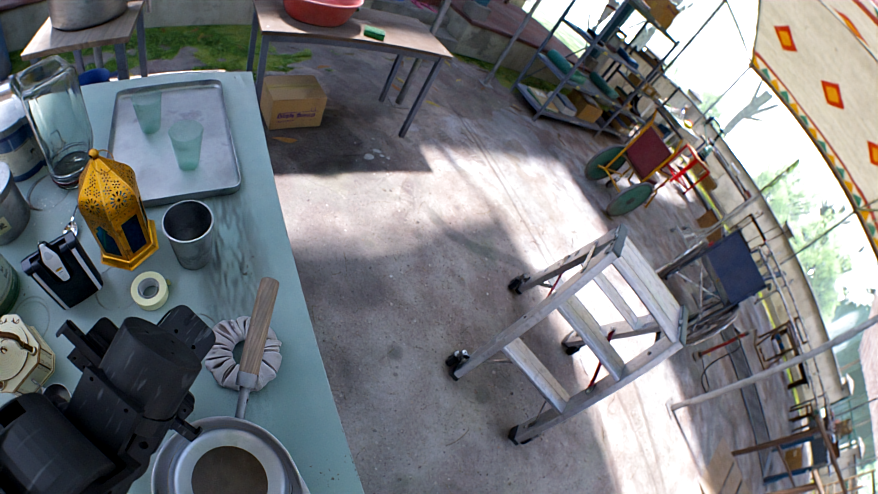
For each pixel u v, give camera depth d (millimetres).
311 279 1413
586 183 2663
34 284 400
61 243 336
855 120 1240
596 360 1705
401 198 1791
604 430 1497
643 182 2148
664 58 2317
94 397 163
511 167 2311
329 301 1391
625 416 1586
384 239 1626
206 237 447
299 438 440
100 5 556
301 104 1683
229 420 353
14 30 1365
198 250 457
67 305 398
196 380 433
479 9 2721
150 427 183
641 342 1929
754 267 1483
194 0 1931
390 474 1133
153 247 493
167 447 318
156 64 1782
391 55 2636
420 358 1392
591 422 1496
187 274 498
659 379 1832
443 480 1171
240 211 580
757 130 9479
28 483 98
